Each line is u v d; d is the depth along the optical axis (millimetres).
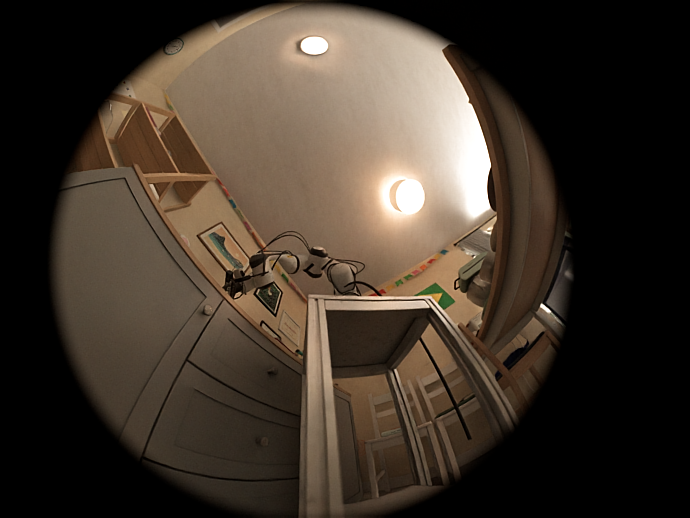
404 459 511
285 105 1239
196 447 135
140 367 152
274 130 1381
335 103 1228
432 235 1924
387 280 2258
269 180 1647
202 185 853
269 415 330
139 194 266
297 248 2029
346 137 1422
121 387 100
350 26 573
